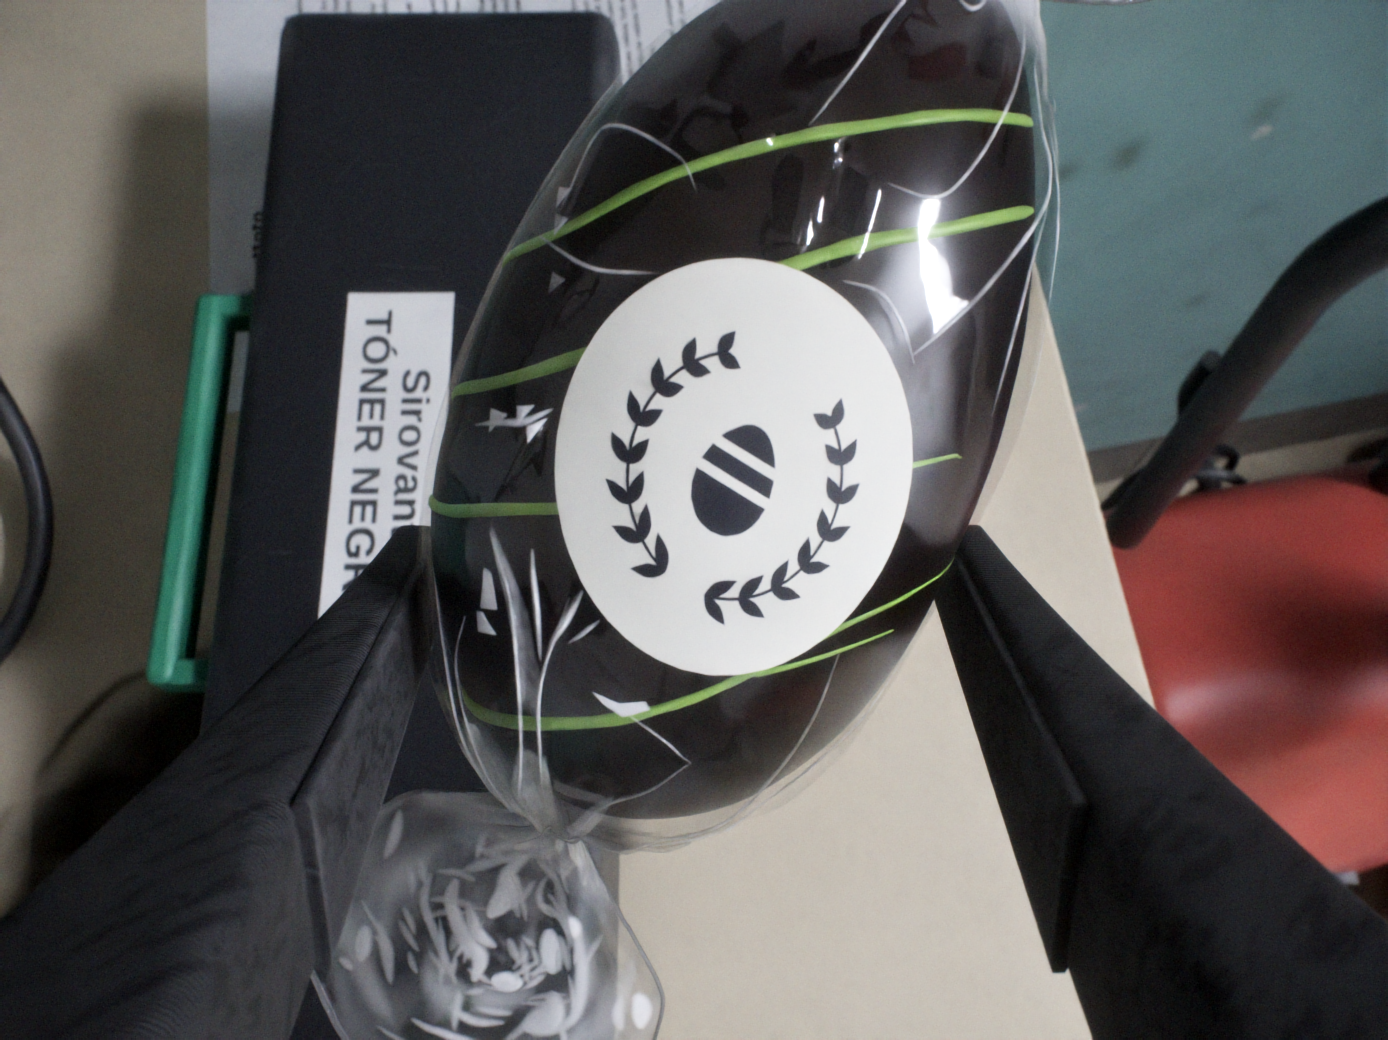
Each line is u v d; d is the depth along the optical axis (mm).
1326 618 705
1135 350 1006
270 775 82
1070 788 81
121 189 425
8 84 439
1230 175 793
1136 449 1219
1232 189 809
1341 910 70
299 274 329
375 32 351
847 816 353
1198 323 983
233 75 437
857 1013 337
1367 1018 62
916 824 351
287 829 79
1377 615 703
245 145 428
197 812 78
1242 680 693
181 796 80
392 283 327
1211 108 723
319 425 315
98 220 421
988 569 112
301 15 355
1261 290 951
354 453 312
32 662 375
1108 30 643
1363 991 64
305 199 336
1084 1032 334
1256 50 683
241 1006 71
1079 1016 335
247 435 316
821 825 352
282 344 322
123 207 423
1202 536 740
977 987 338
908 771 356
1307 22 671
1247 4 647
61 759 366
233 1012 70
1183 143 750
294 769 83
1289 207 845
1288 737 698
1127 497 706
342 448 313
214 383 329
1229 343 1029
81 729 368
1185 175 782
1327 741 703
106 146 430
